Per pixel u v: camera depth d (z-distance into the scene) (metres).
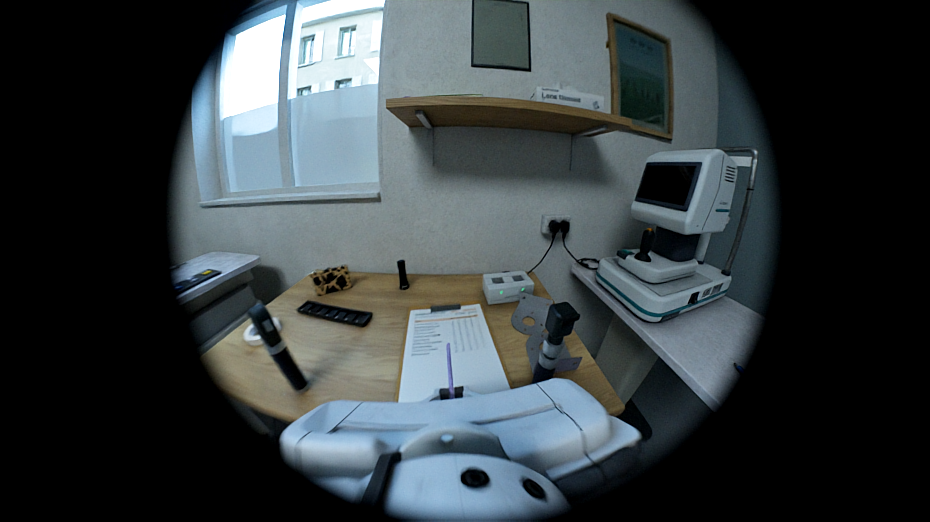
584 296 0.824
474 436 0.064
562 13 0.515
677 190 0.353
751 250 0.518
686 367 0.226
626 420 0.553
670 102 0.602
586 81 0.589
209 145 0.582
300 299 0.484
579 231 0.735
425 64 0.548
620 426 0.065
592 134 0.595
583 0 0.498
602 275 0.531
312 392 0.235
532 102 0.414
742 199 0.566
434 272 0.736
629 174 0.689
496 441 0.064
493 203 0.683
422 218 0.680
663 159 0.408
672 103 0.599
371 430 0.074
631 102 0.610
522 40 0.540
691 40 0.532
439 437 0.062
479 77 0.572
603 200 0.709
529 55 0.552
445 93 0.579
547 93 0.462
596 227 0.737
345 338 0.377
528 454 0.056
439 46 0.534
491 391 0.282
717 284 0.348
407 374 0.308
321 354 0.319
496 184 0.667
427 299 0.563
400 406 0.102
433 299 0.565
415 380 0.297
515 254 0.739
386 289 0.600
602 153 0.661
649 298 0.354
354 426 0.074
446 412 0.096
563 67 0.573
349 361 0.319
